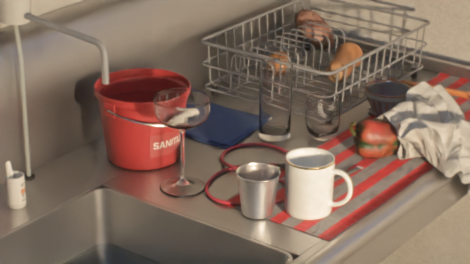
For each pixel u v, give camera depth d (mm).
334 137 2271
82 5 2170
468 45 2617
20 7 1952
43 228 1970
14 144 2072
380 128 2144
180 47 2396
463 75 2566
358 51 2524
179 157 2170
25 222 1940
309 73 2532
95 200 2063
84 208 2045
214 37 2483
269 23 2641
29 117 2086
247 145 2229
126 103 2054
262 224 1944
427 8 2649
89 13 2171
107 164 2151
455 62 2651
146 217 2024
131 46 2268
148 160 2115
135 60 2289
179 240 1993
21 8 1954
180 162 2162
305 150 1987
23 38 2045
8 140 2057
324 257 1824
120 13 2219
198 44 2443
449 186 2141
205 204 2008
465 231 2779
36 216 1960
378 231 1935
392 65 2594
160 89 2210
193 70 2451
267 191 1931
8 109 2038
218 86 2515
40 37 2069
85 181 2085
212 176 2096
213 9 2455
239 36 2557
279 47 2452
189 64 2435
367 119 2185
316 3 2827
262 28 2623
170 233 2001
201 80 2483
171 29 2357
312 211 1947
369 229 1917
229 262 1939
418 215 2060
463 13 2599
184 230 1979
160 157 2120
